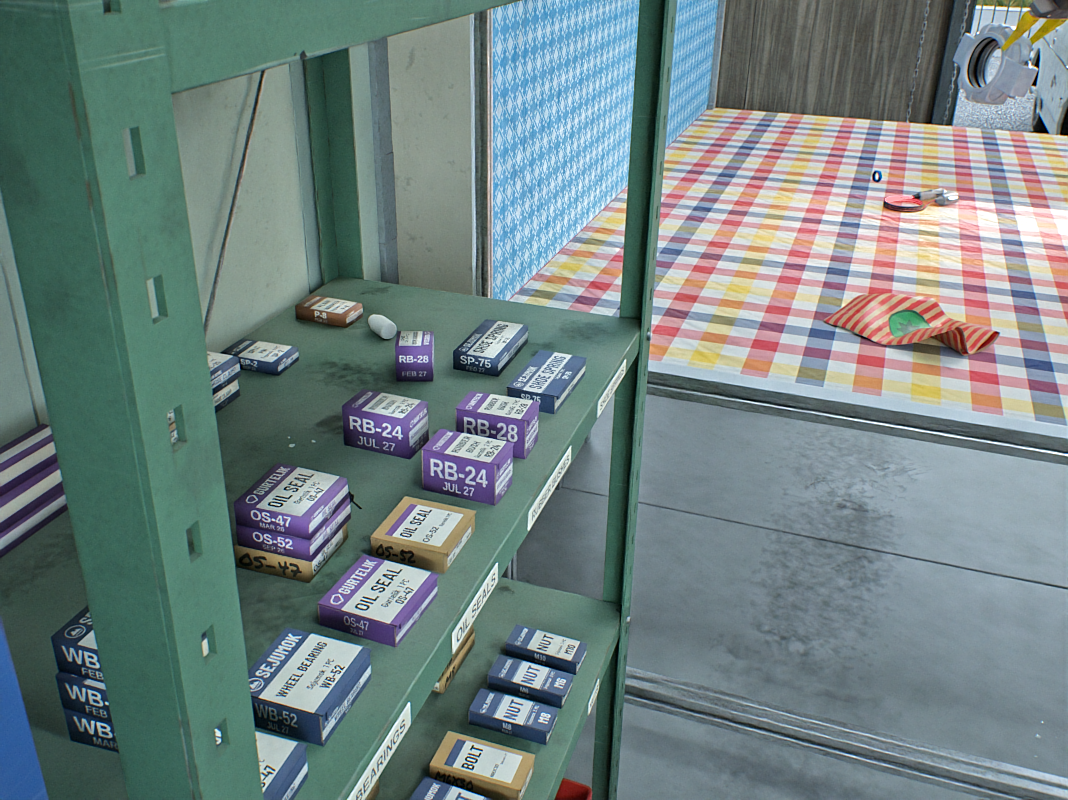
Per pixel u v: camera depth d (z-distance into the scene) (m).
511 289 1.676
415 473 0.901
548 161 1.752
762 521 2.606
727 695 1.732
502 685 1.261
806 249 1.940
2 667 0.311
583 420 1.001
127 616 0.398
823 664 2.134
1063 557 2.497
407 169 2.417
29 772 0.329
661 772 1.866
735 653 2.156
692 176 2.418
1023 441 1.363
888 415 1.400
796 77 3.919
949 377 1.440
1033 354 1.517
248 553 0.765
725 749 1.918
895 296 1.603
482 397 0.947
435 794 1.093
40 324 0.350
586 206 2.028
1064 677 2.115
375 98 1.400
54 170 0.321
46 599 0.737
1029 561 2.479
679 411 3.145
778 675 2.100
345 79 1.234
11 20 0.303
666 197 2.251
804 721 1.691
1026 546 2.535
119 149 0.323
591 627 1.377
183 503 0.385
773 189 2.323
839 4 3.770
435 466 0.861
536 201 1.725
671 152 2.632
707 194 2.278
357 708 0.645
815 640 2.200
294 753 0.579
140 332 0.346
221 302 1.143
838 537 2.551
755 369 1.451
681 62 2.668
